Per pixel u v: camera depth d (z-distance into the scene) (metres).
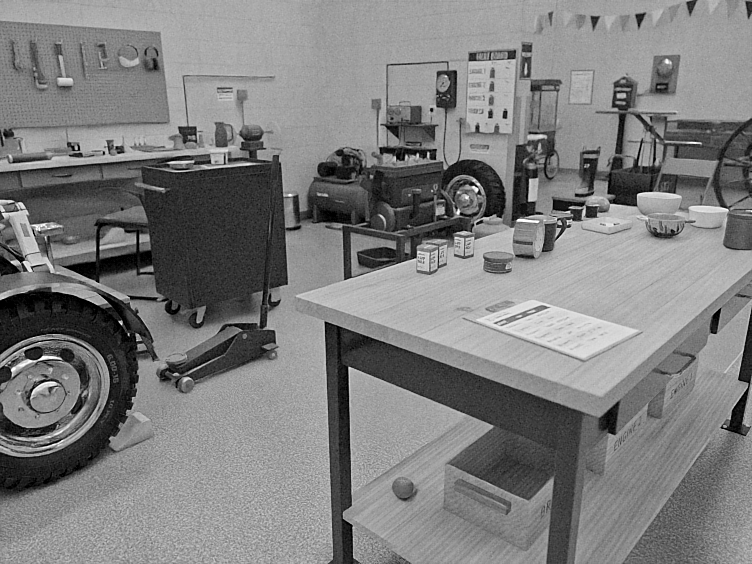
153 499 2.108
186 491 2.149
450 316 1.381
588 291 1.545
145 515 2.028
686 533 1.923
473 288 1.577
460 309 1.425
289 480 2.205
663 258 1.843
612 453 1.867
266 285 3.225
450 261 1.832
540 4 9.490
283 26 6.063
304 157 6.598
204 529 1.960
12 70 4.396
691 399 2.304
